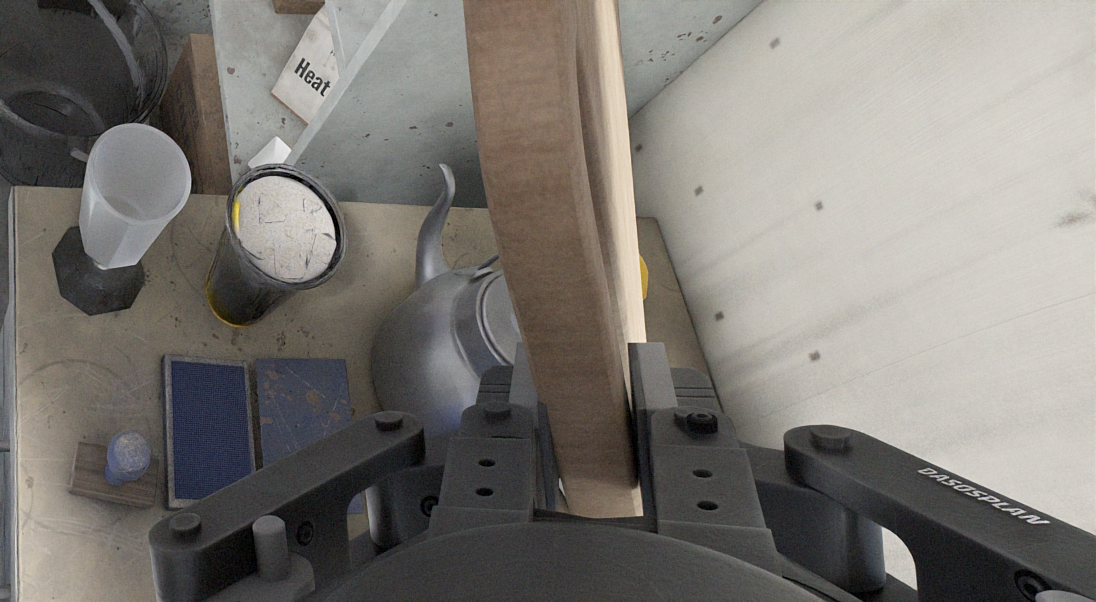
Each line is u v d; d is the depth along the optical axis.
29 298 0.790
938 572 0.132
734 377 0.906
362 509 0.750
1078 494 0.666
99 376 0.775
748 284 0.895
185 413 0.766
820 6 0.839
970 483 0.139
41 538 0.710
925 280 0.748
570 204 0.151
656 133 1.008
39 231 0.819
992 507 0.133
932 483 0.139
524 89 0.149
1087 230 0.663
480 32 0.152
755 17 0.900
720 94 0.934
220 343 0.815
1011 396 0.695
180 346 0.804
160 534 0.154
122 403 0.770
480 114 0.152
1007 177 0.701
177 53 1.809
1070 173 0.671
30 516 0.715
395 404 0.801
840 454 0.150
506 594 0.083
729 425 0.163
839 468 0.146
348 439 0.177
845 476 0.144
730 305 0.913
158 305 0.816
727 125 0.925
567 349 0.170
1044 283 0.681
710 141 0.943
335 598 0.099
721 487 0.135
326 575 0.163
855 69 0.806
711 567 0.084
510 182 0.153
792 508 0.153
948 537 0.130
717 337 0.926
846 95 0.813
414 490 0.175
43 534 0.711
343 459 0.170
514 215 0.155
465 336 0.745
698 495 0.134
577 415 0.182
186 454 0.752
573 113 0.149
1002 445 0.700
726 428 0.162
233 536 0.151
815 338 0.830
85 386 0.768
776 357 0.865
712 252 0.935
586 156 0.196
